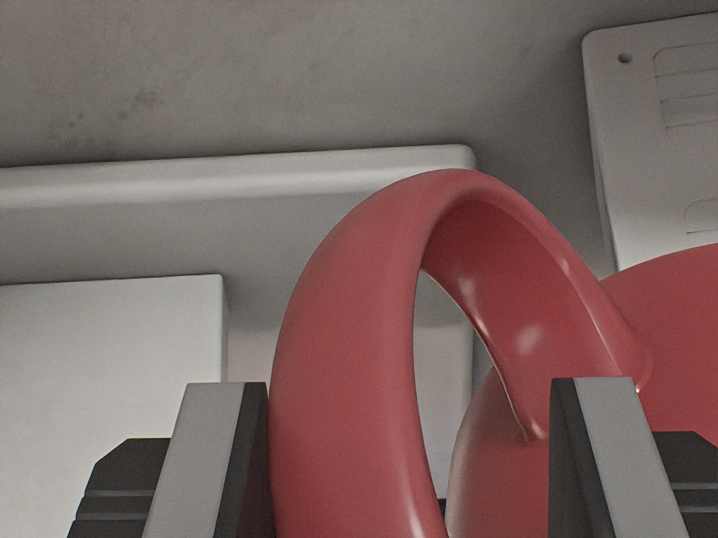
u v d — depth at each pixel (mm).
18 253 595
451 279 184
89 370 584
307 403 138
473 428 206
